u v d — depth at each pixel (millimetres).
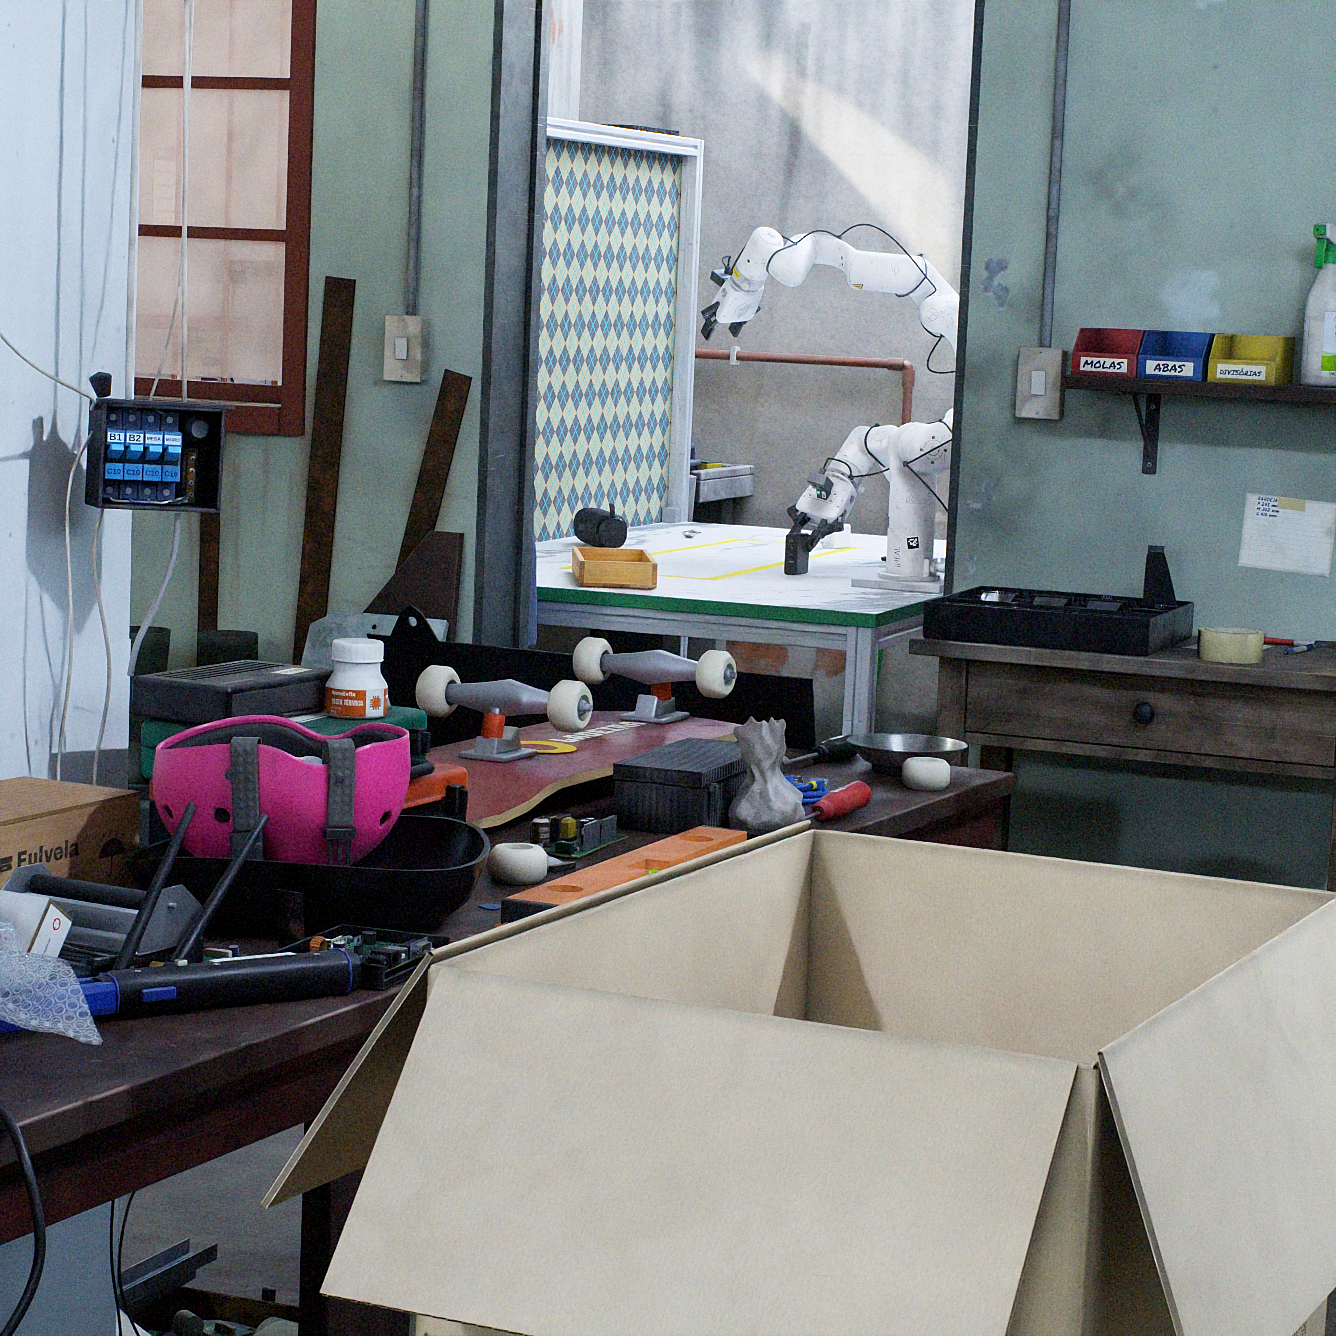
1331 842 4850
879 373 8360
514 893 2884
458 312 5713
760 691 3842
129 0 2984
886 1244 1344
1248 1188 1476
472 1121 1441
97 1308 3132
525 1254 1397
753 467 8502
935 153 8243
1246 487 5196
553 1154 1419
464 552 5755
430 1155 1439
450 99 5678
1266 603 5202
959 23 8185
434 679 3356
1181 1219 1385
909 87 8253
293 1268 4380
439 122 5691
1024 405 5287
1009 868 1854
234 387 5966
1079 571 5318
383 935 2610
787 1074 1405
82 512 2985
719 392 8539
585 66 8596
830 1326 1333
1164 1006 1820
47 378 2913
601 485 7454
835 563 6917
